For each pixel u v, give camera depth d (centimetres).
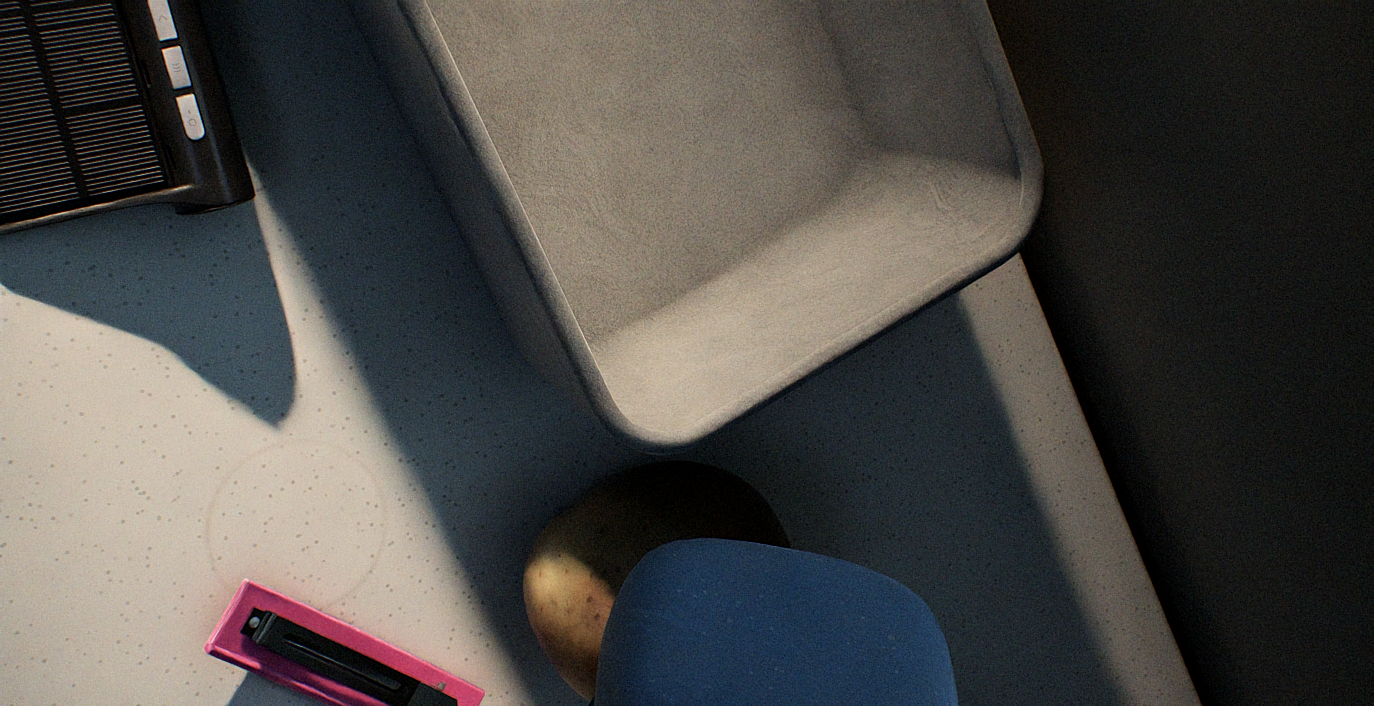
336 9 58.6
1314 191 57.0
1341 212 56.5
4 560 56.8
